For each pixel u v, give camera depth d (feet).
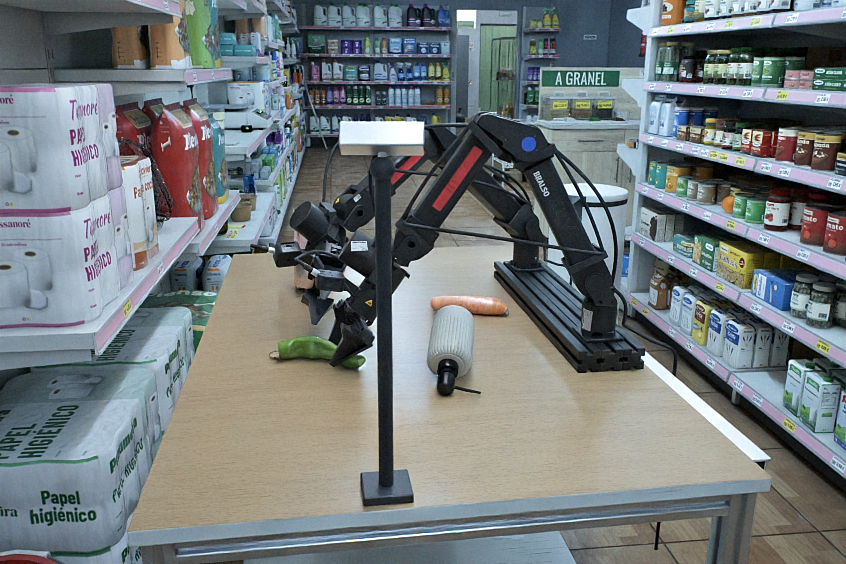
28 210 4.026
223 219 8.921
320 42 35.987
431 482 3.079
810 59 8.799
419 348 4.530
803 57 8.222
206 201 8.429
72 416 5.028
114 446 4.673
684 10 10.733
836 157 7.395
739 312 9.616
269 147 18.054
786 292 8.116
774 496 7.317
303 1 36.708
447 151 3.912
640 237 11.685
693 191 10.133
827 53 8.802
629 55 36.417
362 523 2.887
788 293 8.122
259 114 13.178
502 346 4.567
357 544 2.948
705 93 9.457
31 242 4.077
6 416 5.024
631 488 3.041
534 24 36.992
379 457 2.955
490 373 4.168
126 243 4.968
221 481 3.081
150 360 5.983
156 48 6.921
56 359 4.205
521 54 38.588
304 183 26.329
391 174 2.631
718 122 9.438
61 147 3.993
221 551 2.870
